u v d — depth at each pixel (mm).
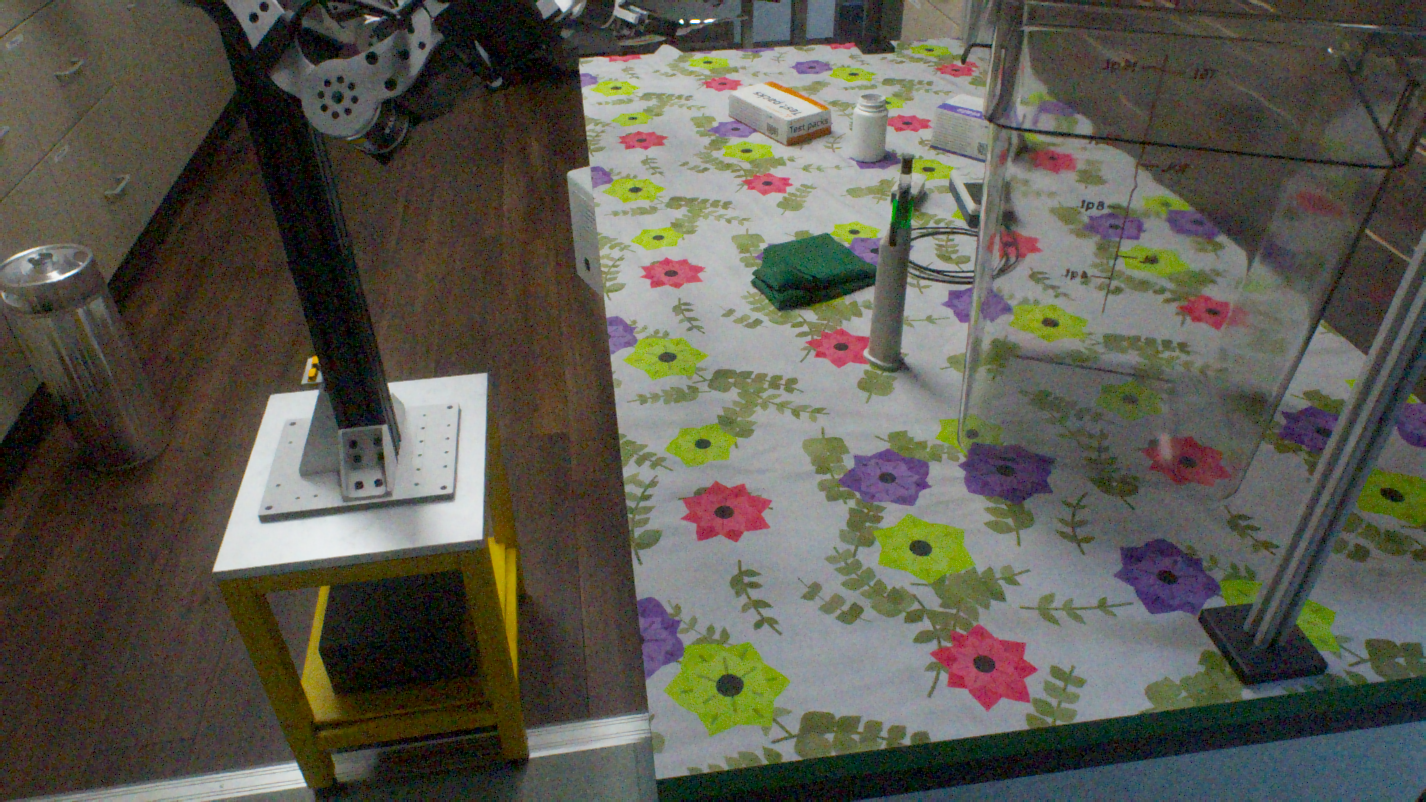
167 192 2902
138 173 2719
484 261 2781
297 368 2361
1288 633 675
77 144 2395
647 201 1291
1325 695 672
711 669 685
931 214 1252
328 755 1443
